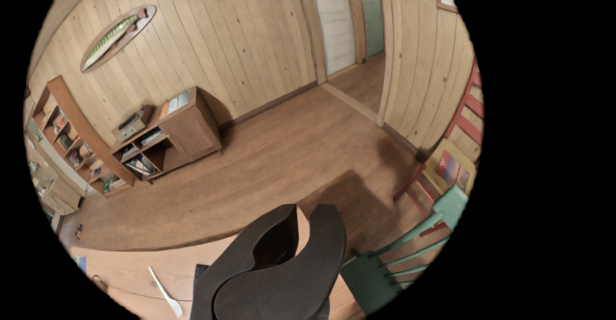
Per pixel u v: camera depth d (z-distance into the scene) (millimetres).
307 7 1472
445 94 429
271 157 1455
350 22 1845
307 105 1866
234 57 1595
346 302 111
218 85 1698
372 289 181
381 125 1210
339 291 144
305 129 1583
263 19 1464
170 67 1415
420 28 444
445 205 93
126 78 1269
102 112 1295
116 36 927
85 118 1177
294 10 1490
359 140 1229
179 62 1425
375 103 1474
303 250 61
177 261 293
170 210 1249
